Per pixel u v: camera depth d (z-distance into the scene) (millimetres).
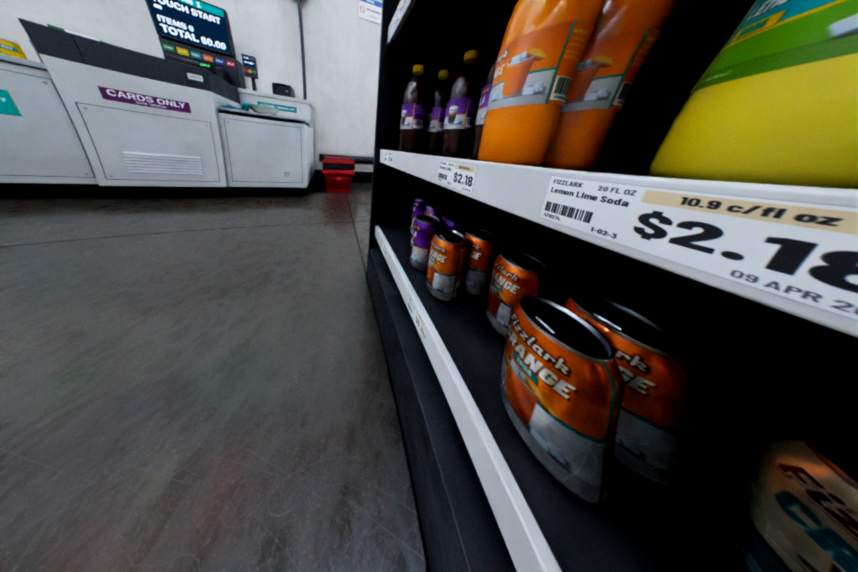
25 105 1151
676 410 187
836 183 135
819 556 150
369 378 401
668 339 199
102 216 1055
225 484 306
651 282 313
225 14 1605
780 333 259
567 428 176
